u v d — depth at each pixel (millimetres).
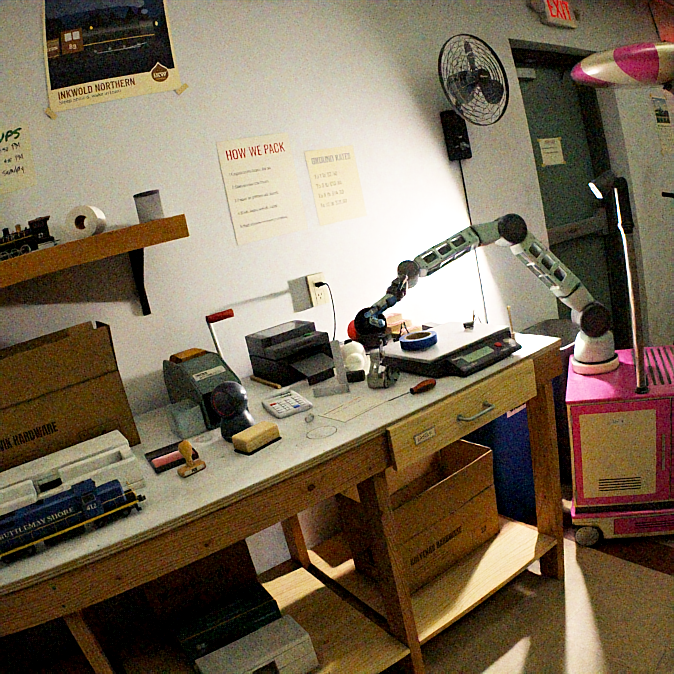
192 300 1859
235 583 1747
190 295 1854
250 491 1145
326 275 2134
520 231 1989
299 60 1993
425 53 2317
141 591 1814
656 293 3557
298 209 2046
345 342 2072
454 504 1819
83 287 1657
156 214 1633
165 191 1775
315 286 2087
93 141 1625
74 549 981
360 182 2185
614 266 3574
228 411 1380
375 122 2201
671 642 1405
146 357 1787
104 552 981
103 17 1574
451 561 1839
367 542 1811
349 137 2141
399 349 1698
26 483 1164
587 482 1949
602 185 1638
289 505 1203
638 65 1499
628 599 1679
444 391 1446
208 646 1512
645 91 3421
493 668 1563
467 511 1863
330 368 1728
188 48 1758
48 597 921
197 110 1804
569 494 2428
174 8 1707
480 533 1914
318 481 1239
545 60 3083
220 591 1722
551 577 1918
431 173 2378
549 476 1806
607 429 1870
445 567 1824
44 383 1352
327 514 2219
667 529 1865
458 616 1604
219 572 1715
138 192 1726
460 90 2179
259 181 1953
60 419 1383
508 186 2649
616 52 1513
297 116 2012
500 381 1507
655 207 3503
